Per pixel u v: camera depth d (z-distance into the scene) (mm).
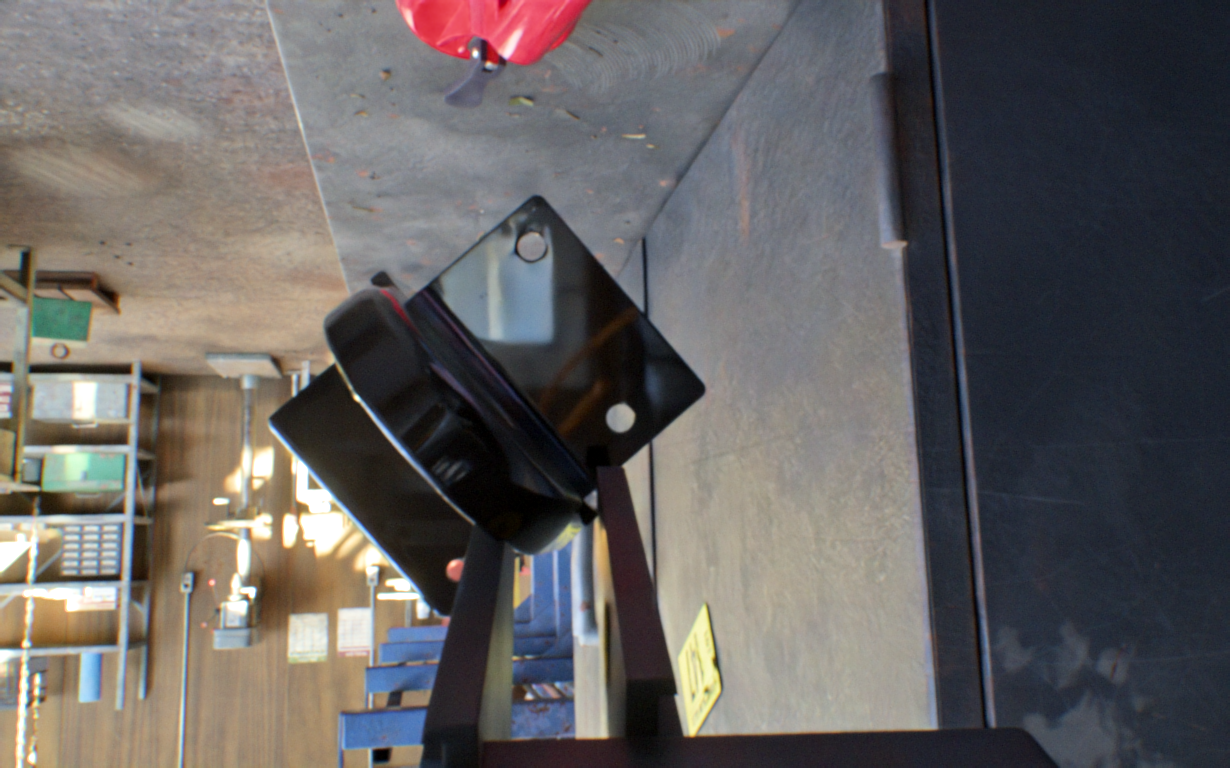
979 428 336
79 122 2724
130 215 3442
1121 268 357
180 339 5300
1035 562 332
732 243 528
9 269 4006
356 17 445
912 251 344
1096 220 358
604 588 136
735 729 519
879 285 356
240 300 4569
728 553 532
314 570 6193
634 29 463
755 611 488
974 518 331
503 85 513
